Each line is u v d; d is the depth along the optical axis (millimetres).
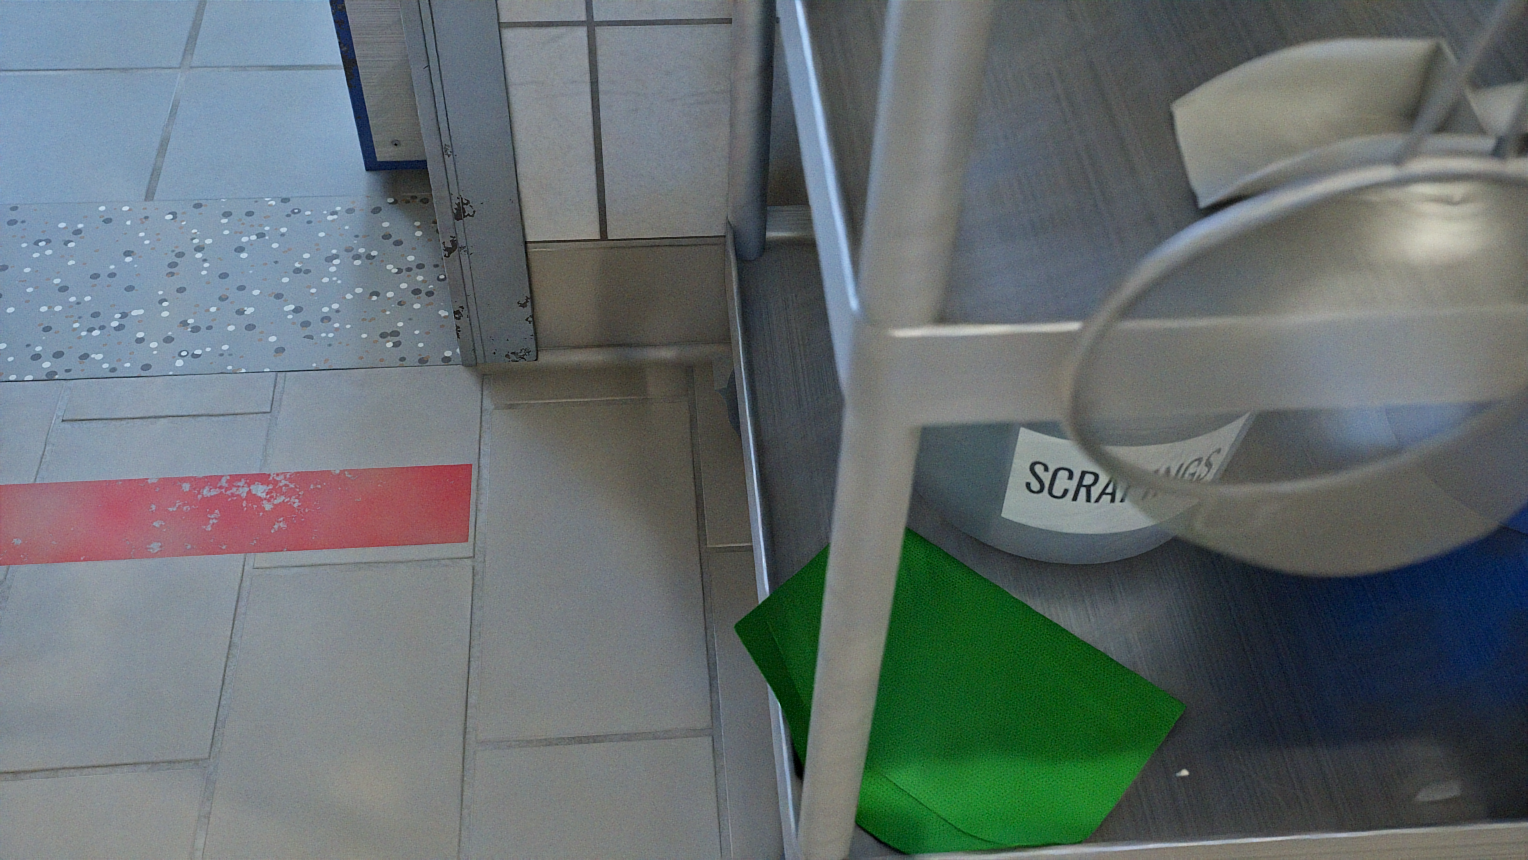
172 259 1185
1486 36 302
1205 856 691
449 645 954
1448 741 749
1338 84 516
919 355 422
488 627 964
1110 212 491
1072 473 744
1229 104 520
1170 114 528
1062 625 788
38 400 1082
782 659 739
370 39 1152
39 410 1076
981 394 437
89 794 880
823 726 583
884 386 432
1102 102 531
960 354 424
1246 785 729
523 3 896
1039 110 527
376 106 1199
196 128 1295
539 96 946
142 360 1112
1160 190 499
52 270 1172
